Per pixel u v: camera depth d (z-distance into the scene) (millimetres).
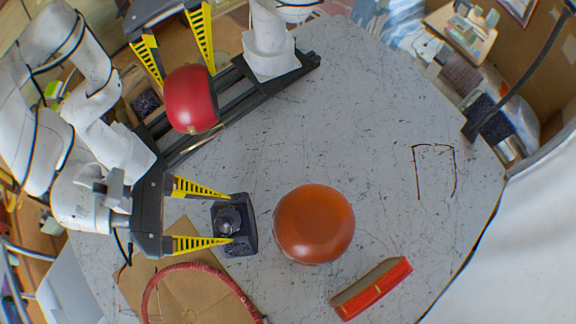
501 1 952
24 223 1294
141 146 529
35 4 627
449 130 628
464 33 946
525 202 396
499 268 337
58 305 876
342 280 494
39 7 713
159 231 293
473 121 1147
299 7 372
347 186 574
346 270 502
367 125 633
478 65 893
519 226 355
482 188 560
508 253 343
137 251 514
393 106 656
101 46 301
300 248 403
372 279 421
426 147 609
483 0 1104
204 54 287
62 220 213
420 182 573
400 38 1385
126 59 1939
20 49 110
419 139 617
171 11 263
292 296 484
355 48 740
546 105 1044
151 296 470
